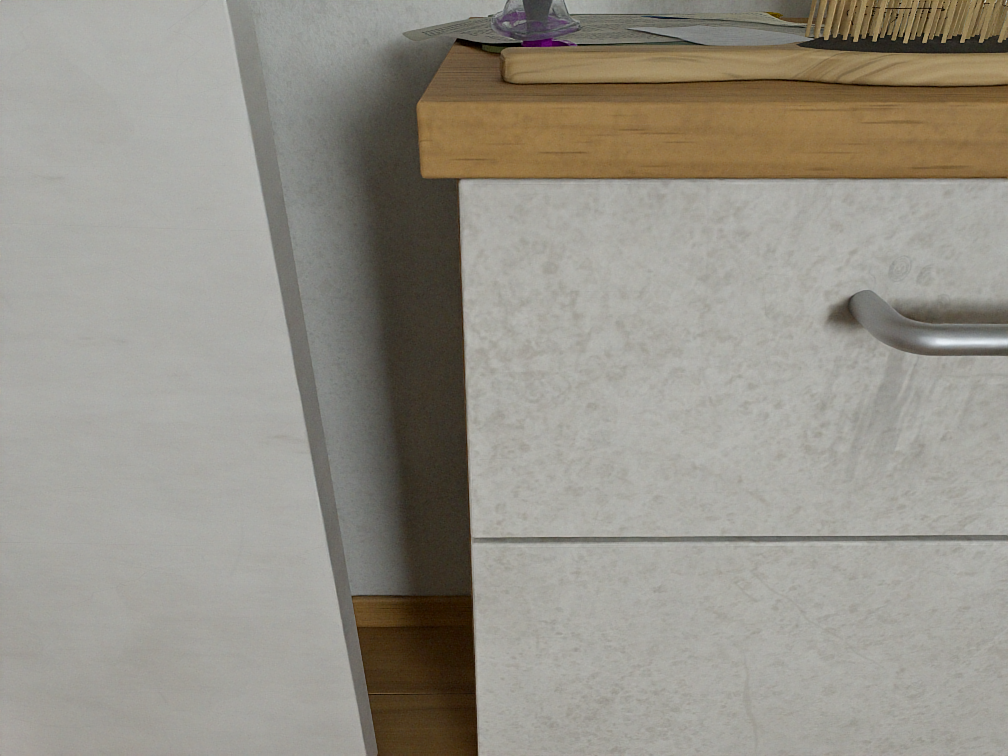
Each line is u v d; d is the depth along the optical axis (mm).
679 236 261
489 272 268
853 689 411
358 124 651
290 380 516
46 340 503
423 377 799
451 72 283
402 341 774
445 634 1000
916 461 320
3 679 720
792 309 278
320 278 733
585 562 353
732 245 264
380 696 915
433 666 955
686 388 298
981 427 310
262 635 672
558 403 301
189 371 514
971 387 299
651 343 286
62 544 613
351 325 763
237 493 576
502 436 310
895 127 226
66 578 636
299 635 670
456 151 229
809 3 601
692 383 296
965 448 316
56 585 641
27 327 498
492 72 283
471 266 267
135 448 554
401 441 847
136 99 413
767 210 256
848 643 388
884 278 271
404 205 692
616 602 369
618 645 387
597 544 347
